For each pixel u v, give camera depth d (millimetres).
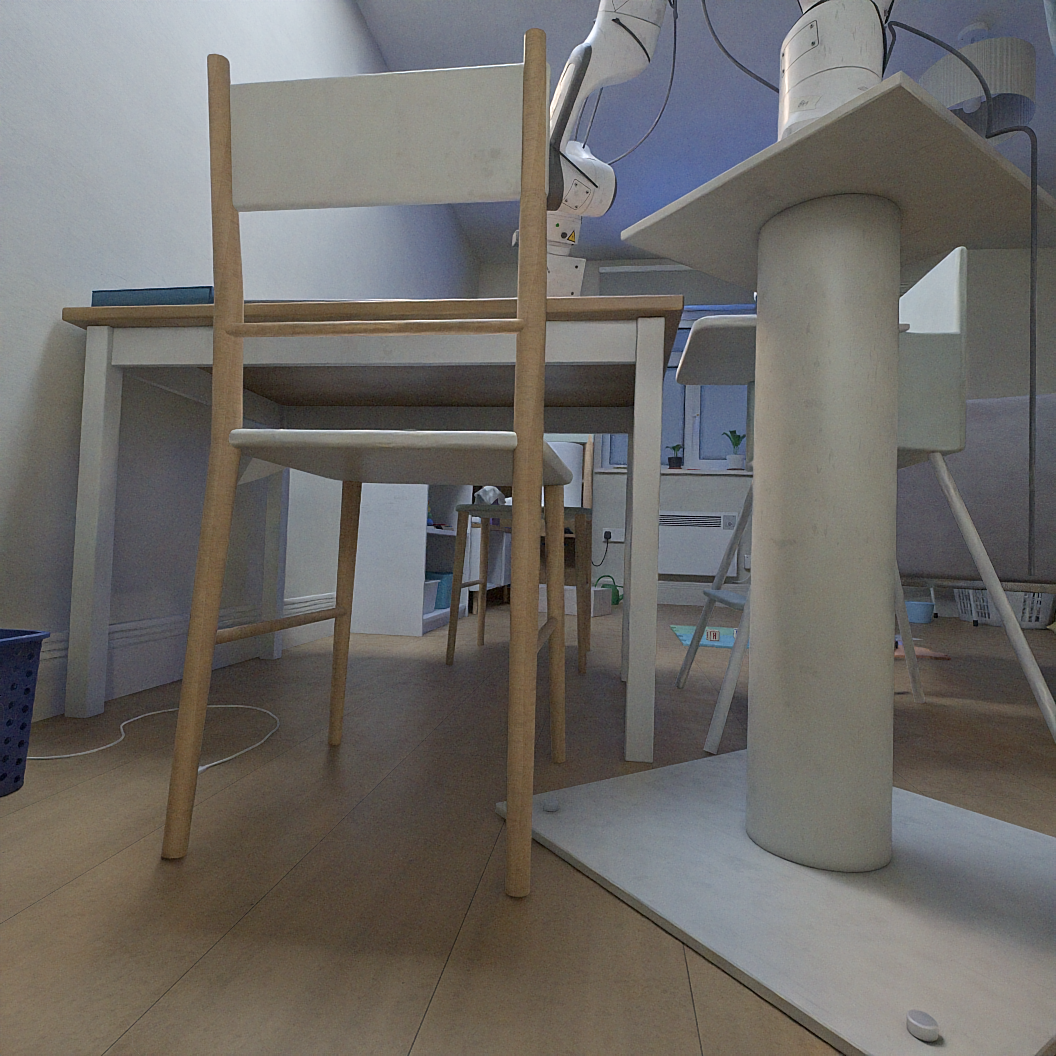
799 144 609
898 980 494
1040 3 2331
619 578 4397
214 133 690
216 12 1606
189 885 618
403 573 2395
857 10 714
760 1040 445
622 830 745
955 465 1538
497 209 3875
